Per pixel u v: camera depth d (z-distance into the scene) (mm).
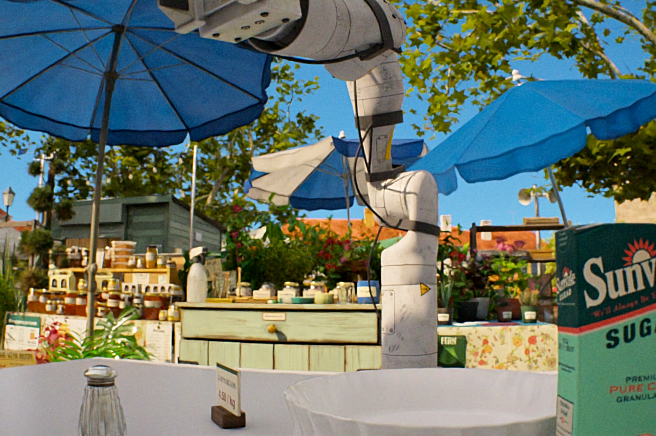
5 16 2092
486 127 2568
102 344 2093
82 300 2667
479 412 514
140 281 5252
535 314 2223
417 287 777
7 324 2664
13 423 423
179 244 9369
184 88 3205
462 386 536
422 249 783
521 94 2686
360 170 4802
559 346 293
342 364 1685
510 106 2644
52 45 2633
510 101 2693
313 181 4886
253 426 501
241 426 493
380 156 823
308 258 2661
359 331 1686
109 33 2766
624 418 249
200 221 10270
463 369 549
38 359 2239
